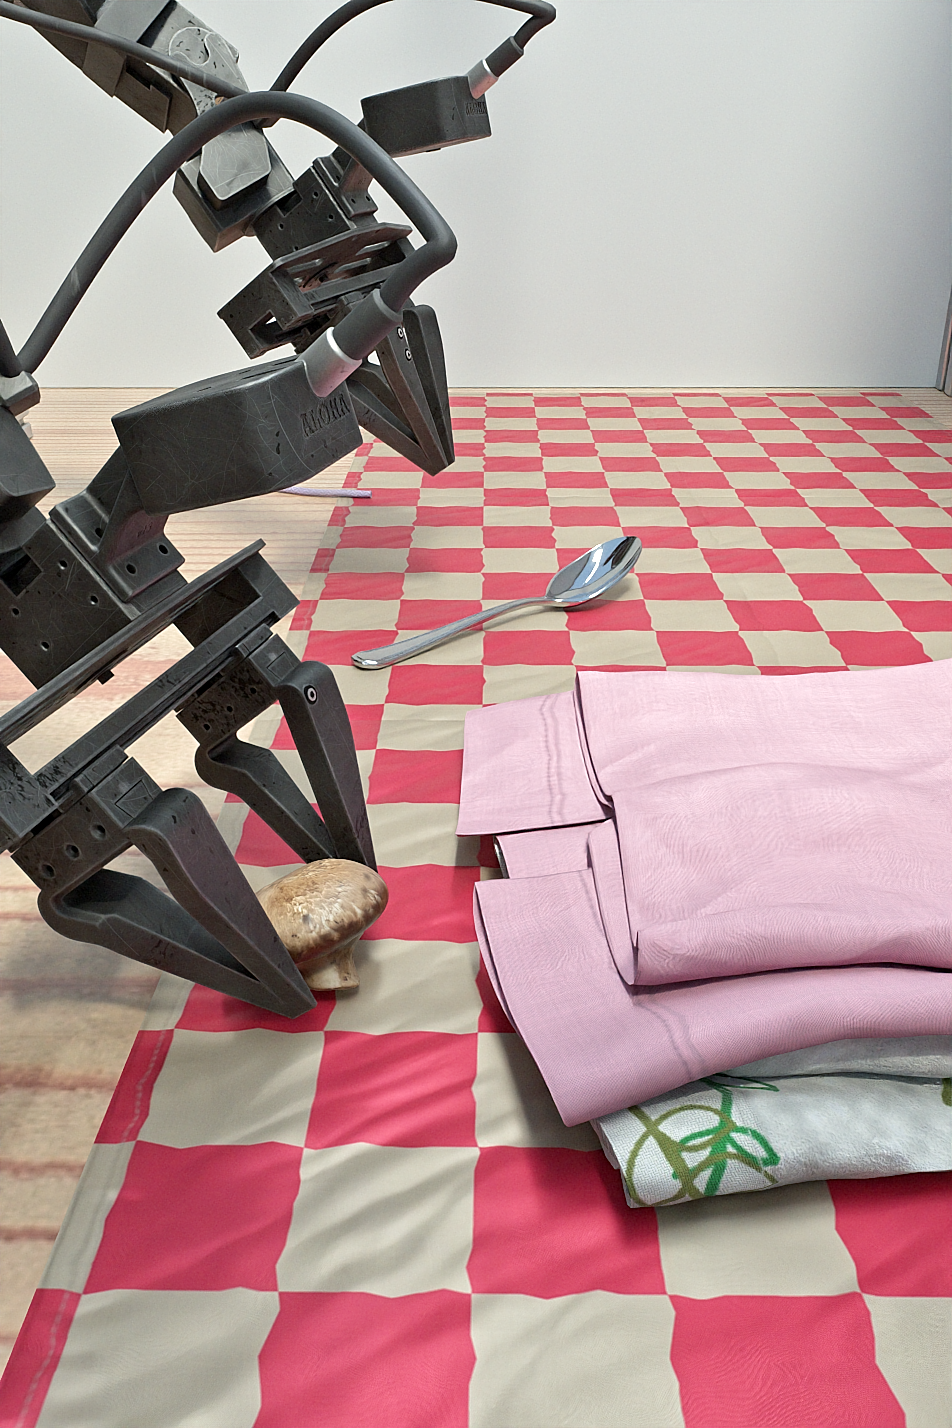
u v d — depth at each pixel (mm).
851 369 1151
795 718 460
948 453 937
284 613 400
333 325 576
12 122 1070
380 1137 316
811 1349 262
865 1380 256
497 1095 330
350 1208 296
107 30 537
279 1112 324
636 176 1081
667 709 460
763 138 1066
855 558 720
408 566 710
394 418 608
